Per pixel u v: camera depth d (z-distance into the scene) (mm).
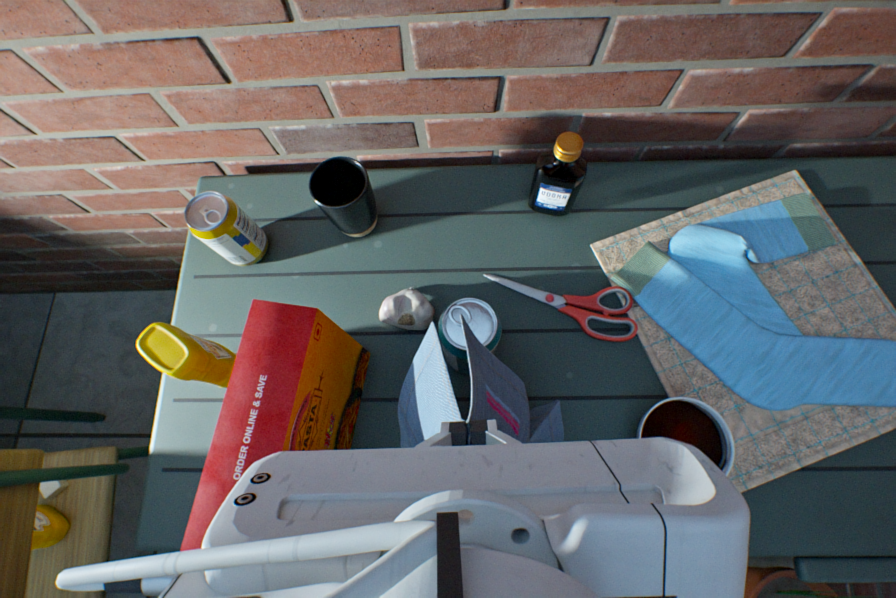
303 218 649
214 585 143
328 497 171
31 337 1274
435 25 466
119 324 1271
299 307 384
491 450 196
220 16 452
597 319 573
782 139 643
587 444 195
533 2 440
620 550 130
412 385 373
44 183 751
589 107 585
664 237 607
